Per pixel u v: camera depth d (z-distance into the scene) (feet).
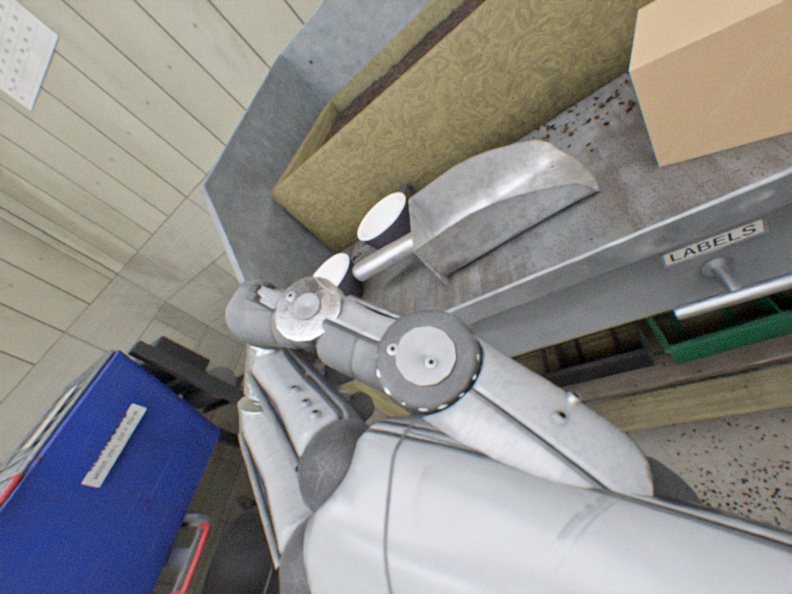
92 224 4.536
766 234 1.049
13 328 4.142
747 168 0.890
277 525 0.262
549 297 1.331
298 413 0.261
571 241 1.121
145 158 3.758
